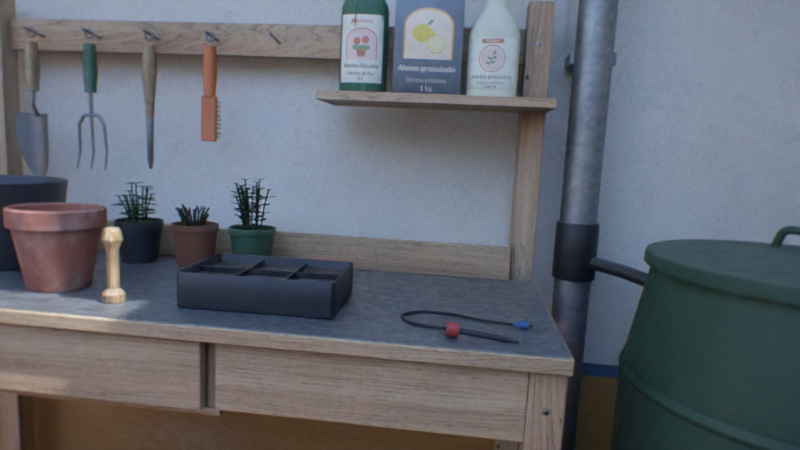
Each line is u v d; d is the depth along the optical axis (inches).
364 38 43.62
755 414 28.33
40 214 34.66
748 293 28.70
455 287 43.39
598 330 50.29
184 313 33.47
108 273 34.67
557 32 47.41
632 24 46.59
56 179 48.52
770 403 27.93
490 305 38.63
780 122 46.17
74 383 33.37
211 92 47.53
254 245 44.46
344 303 37.34
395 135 50.26
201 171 53.00
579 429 51.69
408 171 50.54
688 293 32.18
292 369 31.53
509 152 49.21
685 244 38.36
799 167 46.44
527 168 45.94
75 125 53.98
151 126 48.91
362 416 31.38
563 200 45.85
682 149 47.39
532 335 32.51
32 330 33.25
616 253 49.20
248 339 31.03
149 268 44.78
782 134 46.27
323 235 48.19
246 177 52.52
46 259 35.68
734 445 28.83
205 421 56.42
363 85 44.13
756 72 45.90
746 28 45.56
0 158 51.76
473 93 43.48
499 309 37.72
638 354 35.65
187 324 31.55
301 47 48.04
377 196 51.20
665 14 46.18
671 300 33.37
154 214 54.17
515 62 42.76
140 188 54.00
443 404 30.69
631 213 48.60
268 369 31.72
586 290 45.91
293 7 49.90
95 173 54.38
